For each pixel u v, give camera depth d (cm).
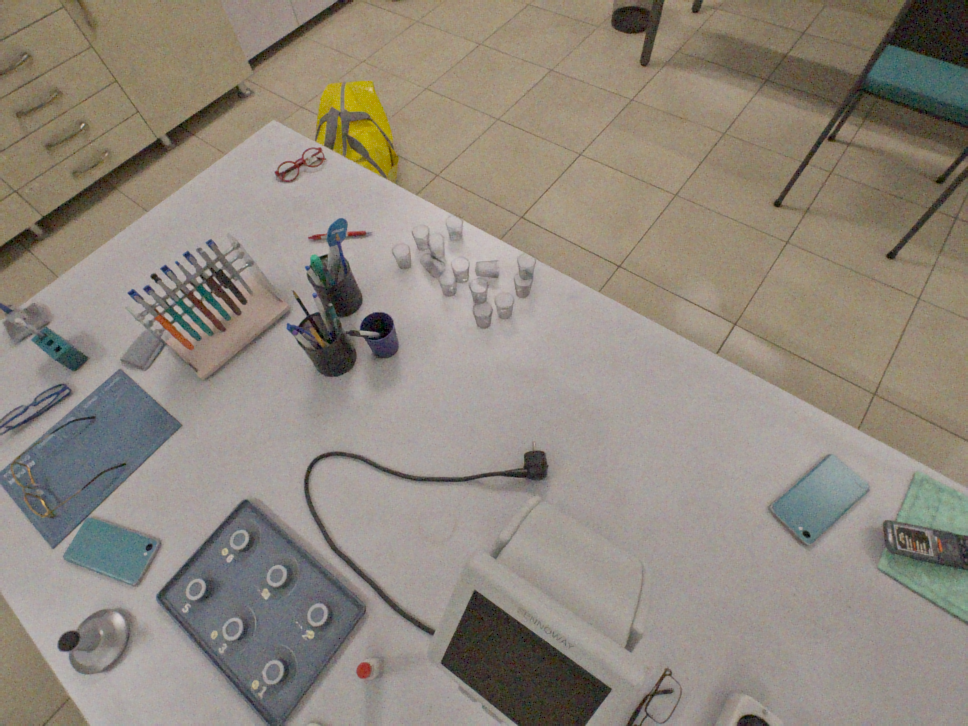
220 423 89.5
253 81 273.4
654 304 183.9
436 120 245.0
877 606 68.3
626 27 265.2
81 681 71.4
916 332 170.3
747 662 66.4
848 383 163.5
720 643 67.6
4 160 197.9
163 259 110.1
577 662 38.1
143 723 68.4
